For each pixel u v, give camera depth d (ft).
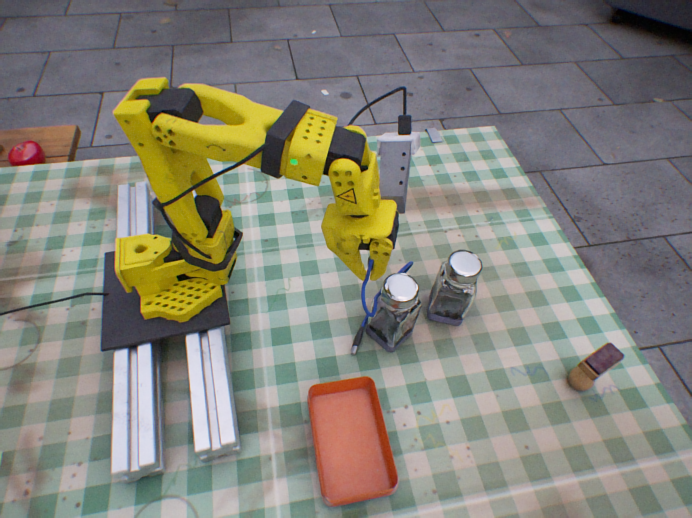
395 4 9.078
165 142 1.105
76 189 2.250
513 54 8.033
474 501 1.458
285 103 6.819
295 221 2.177
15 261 1.966
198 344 1.615
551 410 1.654
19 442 1.513
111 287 1.725
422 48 8.023
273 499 1.438
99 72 7.135
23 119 6.329
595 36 8.574
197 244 1.413
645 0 8.248
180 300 1.637
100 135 6.182
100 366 1.688
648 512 1.459
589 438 1.597
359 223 1.302
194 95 1.150
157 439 1.441
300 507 1.428
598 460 1.552
